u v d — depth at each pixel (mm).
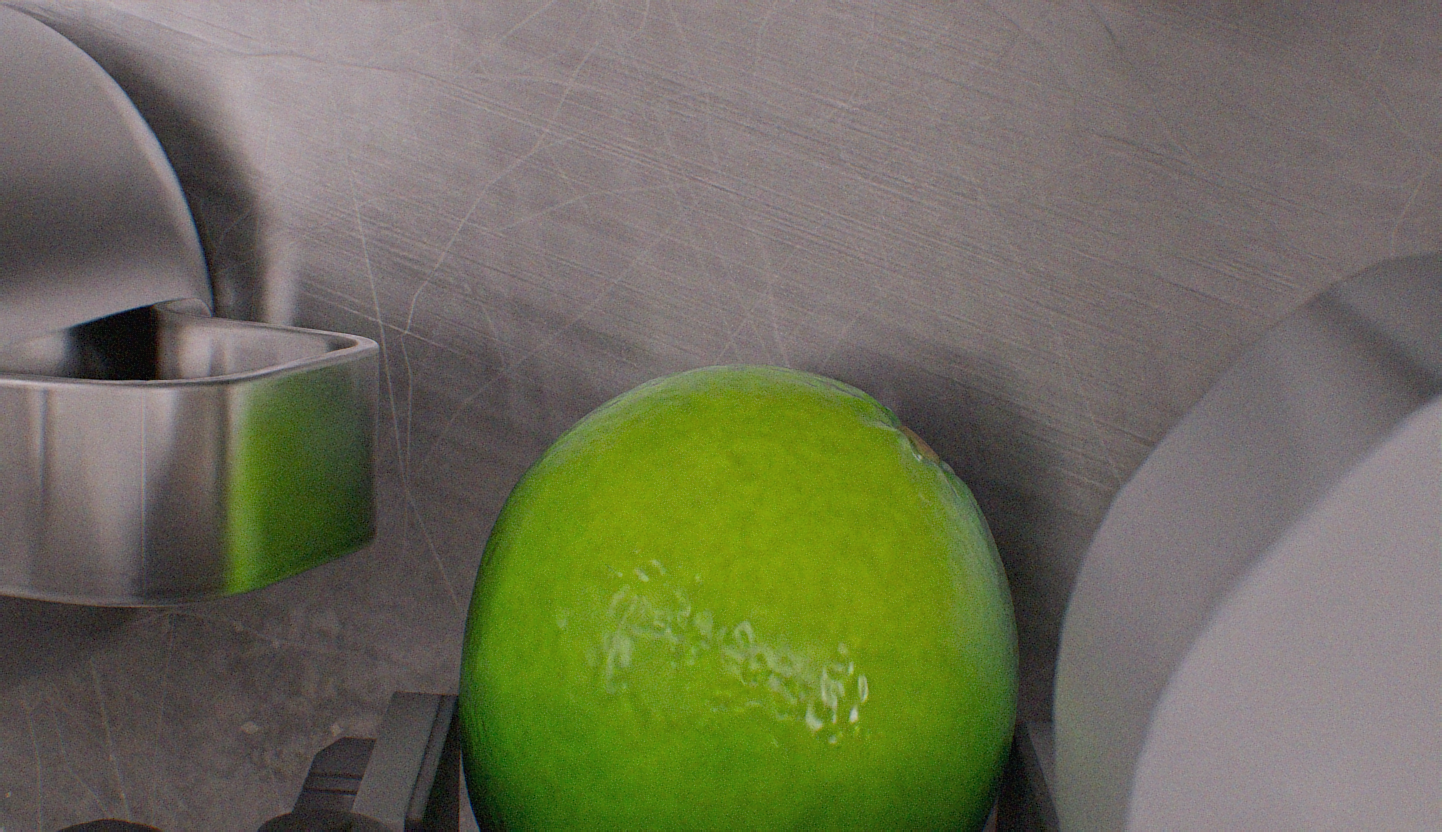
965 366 270
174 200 286
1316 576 64
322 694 299
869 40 270
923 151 269
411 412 291
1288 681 64
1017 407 269
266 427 223
